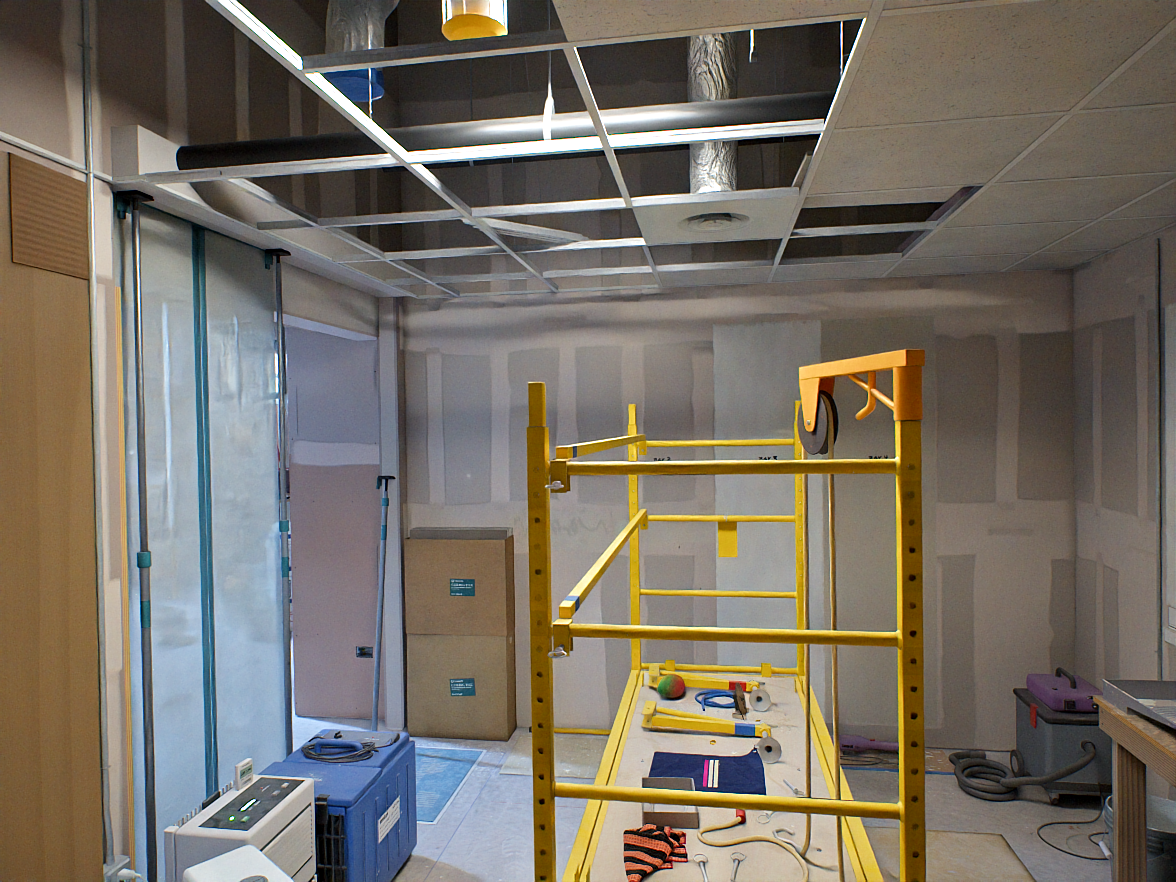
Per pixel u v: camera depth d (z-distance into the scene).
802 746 2.523
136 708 5.105
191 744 2.883
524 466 4.632
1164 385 3.291
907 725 1.410
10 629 0.818
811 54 4.314
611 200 2.813
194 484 2.913
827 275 4.190
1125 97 1.916
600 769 2.376
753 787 2.241
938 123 2.060
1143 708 2.405
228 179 2.444
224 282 3.109
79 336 0.917
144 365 2.665
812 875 1.805
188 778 2.865
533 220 4.596
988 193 2.713
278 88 3.398
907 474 1.402
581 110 4.536
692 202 2.758
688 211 2.881
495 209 2.889
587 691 4.590
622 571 4.543
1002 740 4.207
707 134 2.156
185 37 2.798
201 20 2.887
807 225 4.334
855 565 4.319
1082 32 1.588
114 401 2.442
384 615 4.670
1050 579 4.154
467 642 4.494
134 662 2.605
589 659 4.584
